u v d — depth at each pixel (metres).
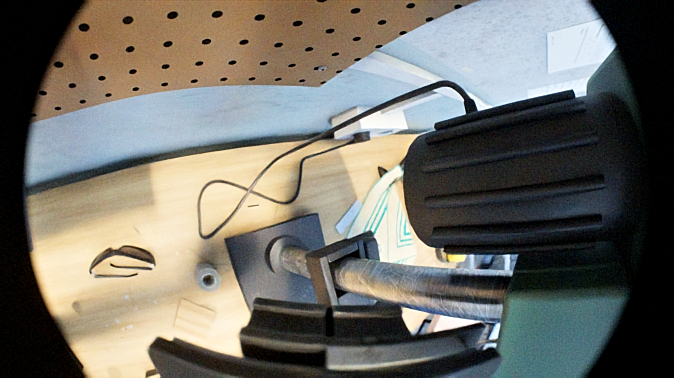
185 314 0.314
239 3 0.083
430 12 0.116
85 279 0.193
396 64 0.227
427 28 0.169
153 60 0.095
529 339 0.078
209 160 0.391
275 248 0.401
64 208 0.183
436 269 0.192
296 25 0.119
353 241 0.311
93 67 0.063
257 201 0.446
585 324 0.050
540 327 0.074
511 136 0.099
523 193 0.088
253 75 0.171
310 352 0.053
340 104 0.382
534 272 0.101
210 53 0.118
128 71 0.089
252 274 0.390
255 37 0.119
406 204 0.152
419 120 0.664
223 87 0.212
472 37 0.181
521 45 0.181
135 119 0.188
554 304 0.069
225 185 0.408
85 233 0.211
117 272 0.246
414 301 0.187
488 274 0.150
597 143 0.053
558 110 0.074
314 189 0.532
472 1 0.097
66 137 0.120
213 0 0.073
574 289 0.062
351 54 0.173
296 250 0.374
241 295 0.397
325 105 0.371
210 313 0.346
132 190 0.289
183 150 0.389
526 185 0.088
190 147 0.387
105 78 0.079
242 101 0.266
